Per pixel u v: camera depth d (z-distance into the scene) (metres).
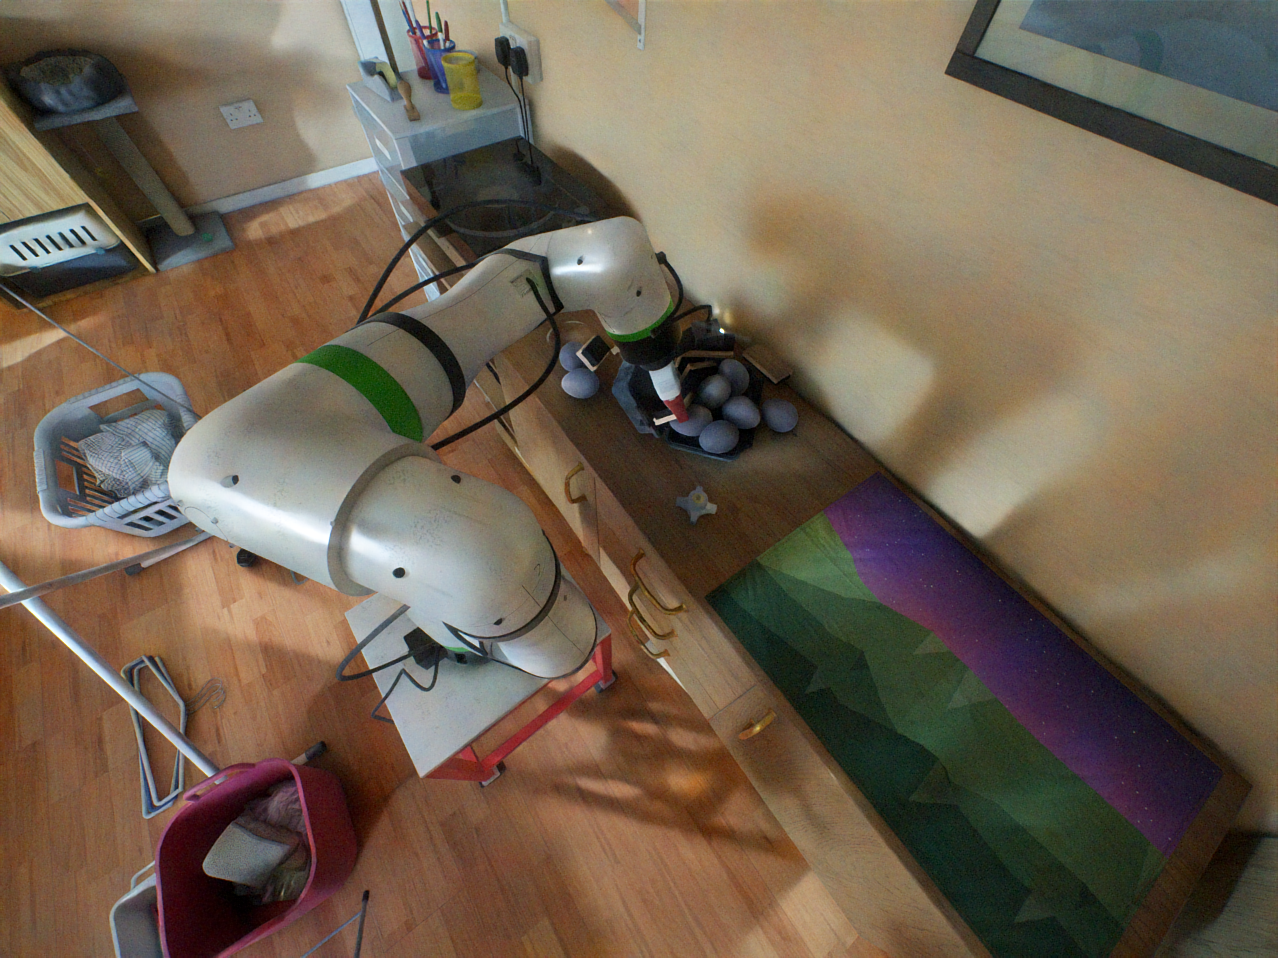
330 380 0.400
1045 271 0.589
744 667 0.733
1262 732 0.631
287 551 0.337
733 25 0.768
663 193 1.095
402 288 2.319
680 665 1.122
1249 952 0.572
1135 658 0.720
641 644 1.169
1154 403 0.563
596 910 1.127
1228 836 0.709
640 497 0.874
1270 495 0.520
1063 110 0.498
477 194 1.233
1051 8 0.476
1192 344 0.515
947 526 0.854
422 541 0.320
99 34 2.010
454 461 1.792
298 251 2.461
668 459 0.920
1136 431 0.590
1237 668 0.620
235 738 1.301
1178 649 0.666
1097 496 0.659
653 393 0.896
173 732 1.118
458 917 1.116
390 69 1.288
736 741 1.030
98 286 2.262
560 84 1.221
